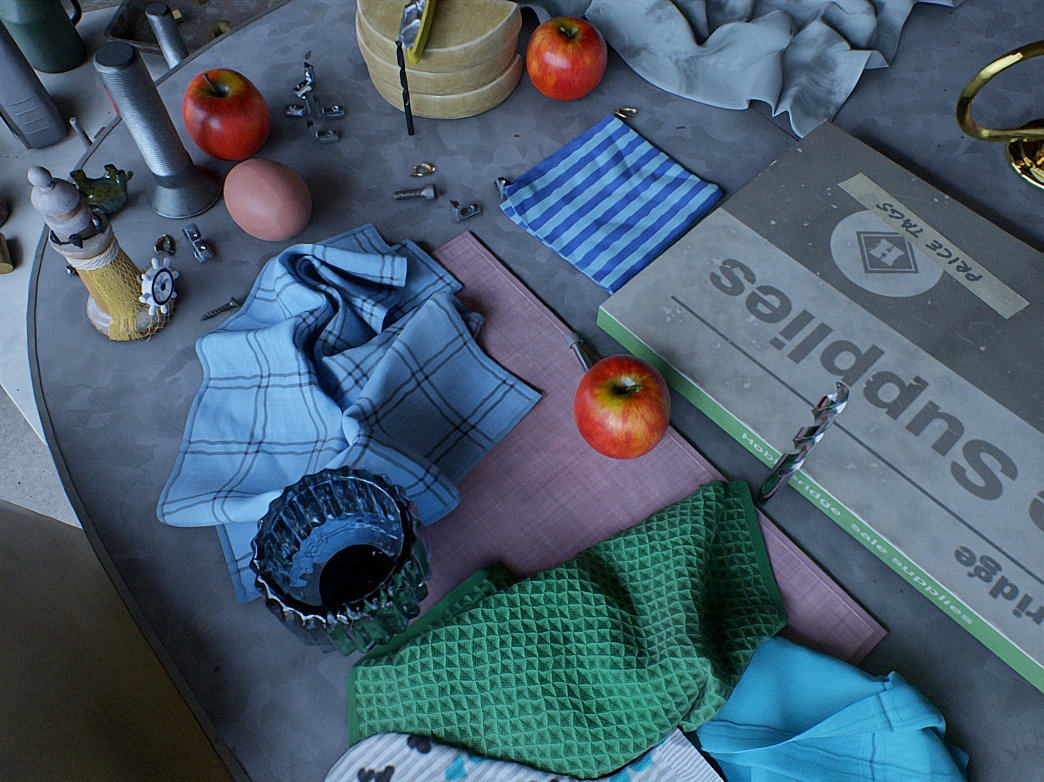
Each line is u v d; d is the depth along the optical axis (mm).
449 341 594
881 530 526
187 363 608
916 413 567
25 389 944
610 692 475
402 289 635
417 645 482
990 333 601
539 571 534
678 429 590
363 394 551
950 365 587
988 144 733
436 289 639
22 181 1091
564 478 566
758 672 494
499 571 525
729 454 582
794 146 688
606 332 630
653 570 514
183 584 529
